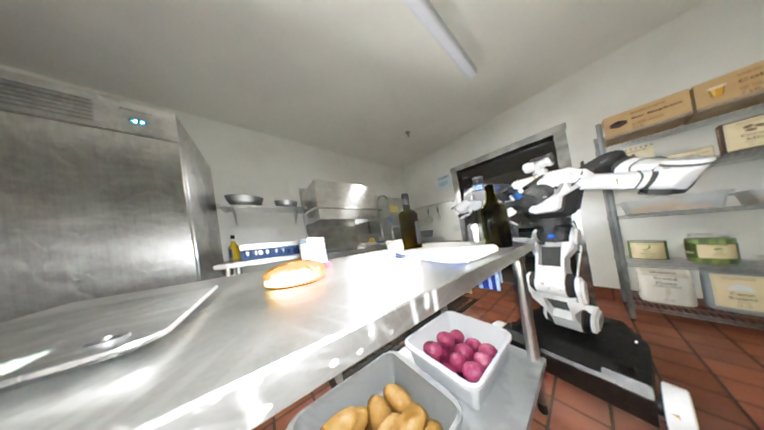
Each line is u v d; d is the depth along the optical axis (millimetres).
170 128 851
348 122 1758
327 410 446
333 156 2308
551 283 735
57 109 667
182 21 879
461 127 2022
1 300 566
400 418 396
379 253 655
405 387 535
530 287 823
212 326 155
